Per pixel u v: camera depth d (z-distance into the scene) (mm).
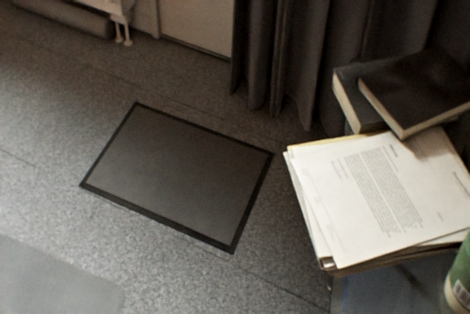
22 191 1836
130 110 2069
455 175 926
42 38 2360
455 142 1704
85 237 1716
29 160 1922
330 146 974
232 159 1900
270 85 2114
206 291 1591
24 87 2164
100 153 1934
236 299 1573
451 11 1503
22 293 1598
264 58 1898
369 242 846
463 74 1040
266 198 1799
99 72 2213
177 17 2251
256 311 1549
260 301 1568
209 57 2261
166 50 2295
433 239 849
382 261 846
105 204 1796
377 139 981
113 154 1925
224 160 1898
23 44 2336
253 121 2024
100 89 2149
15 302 1580
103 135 1992
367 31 1637
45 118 2053
